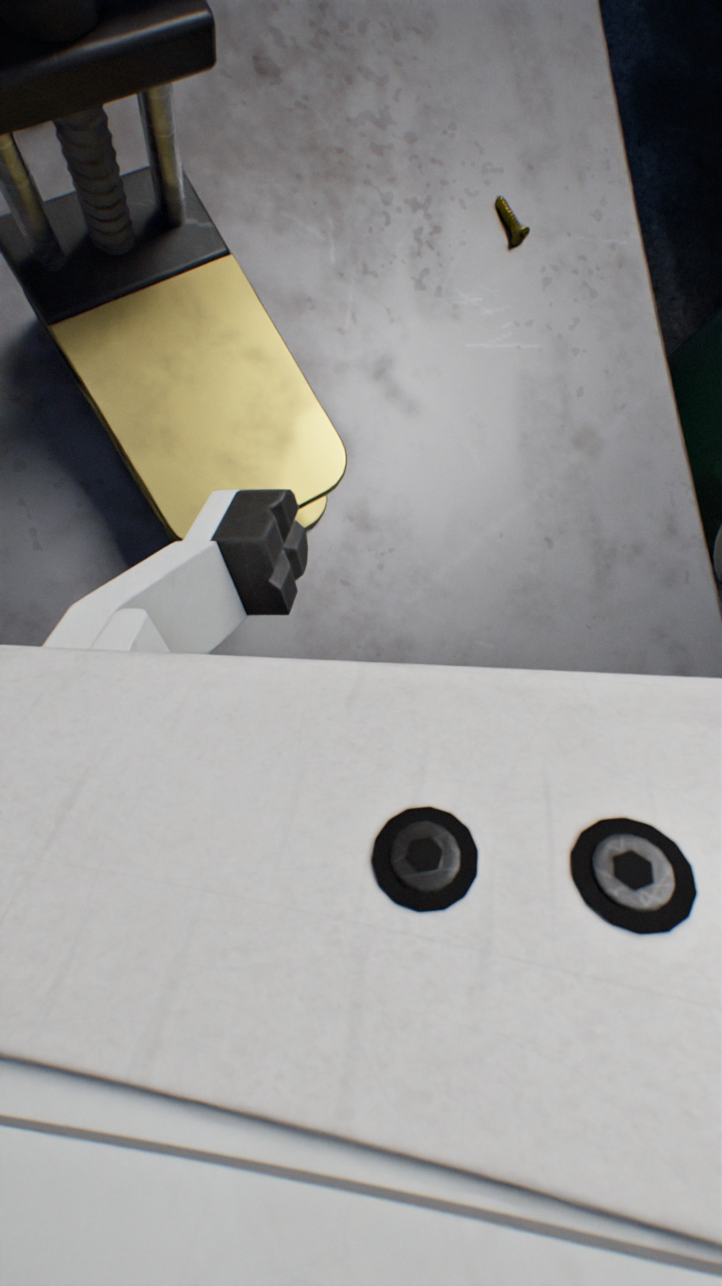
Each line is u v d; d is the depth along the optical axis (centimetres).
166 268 15.9
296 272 20.9
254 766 5.3
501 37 23.4
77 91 10.9
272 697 5.7
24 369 18.7
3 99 10.4
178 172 14.6
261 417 16.1
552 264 23.2
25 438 18.6
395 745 5.2
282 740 5.4
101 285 15.5
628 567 22.8
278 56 21.4
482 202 22.7
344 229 21.4
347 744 5.3
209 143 20.6
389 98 22.2
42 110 10.9
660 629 22.9
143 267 15.8
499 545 21.7
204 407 15.8
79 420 19.0
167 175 14.5
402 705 5.4
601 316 23.4
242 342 16.2
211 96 20.8
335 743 5.3
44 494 18.6
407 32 22.6
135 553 19.0
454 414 21.8
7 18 10.1
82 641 7.9
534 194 23.2
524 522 22.0
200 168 20.5
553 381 22.7
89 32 10.5
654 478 23.4
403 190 22.1
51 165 19.4
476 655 21.2
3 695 6.4
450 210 22.4
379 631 20.5
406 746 5.1
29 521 18.4
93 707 6.0
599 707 5.1
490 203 22.8
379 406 21.2
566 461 22.6
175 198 15.2
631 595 22.7
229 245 20.5
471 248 22.5
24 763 5.7
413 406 21.4
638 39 137.5
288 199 21.1
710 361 92.8
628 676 5.4
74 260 15.4
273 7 21.5
